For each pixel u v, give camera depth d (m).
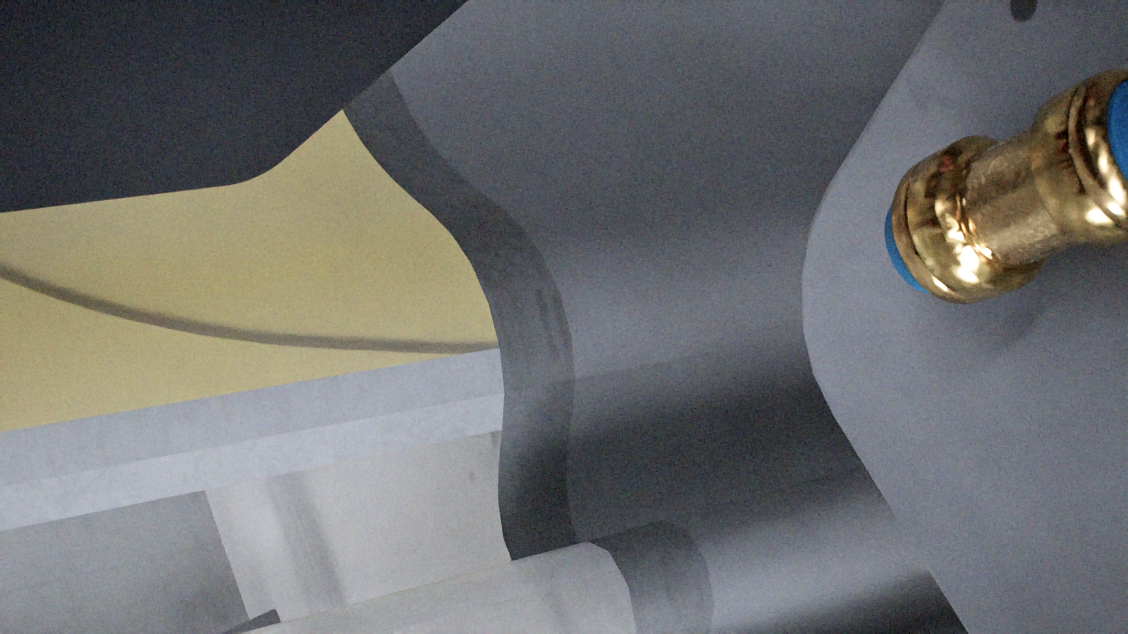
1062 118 0.199
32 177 0.074
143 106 0.072
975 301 0.234
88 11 0.059
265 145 0.088
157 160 0.081
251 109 0.080
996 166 0.214
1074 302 0.235
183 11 0.063
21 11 0.056
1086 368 0.236
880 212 0.275
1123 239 0.204
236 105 0.078
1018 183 0.209
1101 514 0.239
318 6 0.071
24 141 0.069
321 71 0.080
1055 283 0.238
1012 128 0.239
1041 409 0.247
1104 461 0.236
